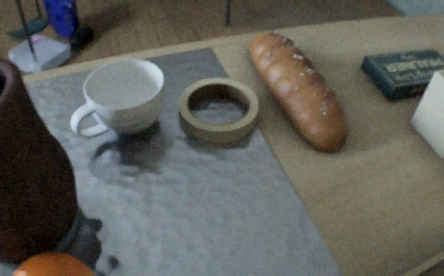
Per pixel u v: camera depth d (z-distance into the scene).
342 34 0.626
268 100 0.492
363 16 2.498
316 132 0.420
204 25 2.284
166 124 0.453
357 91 0.514
